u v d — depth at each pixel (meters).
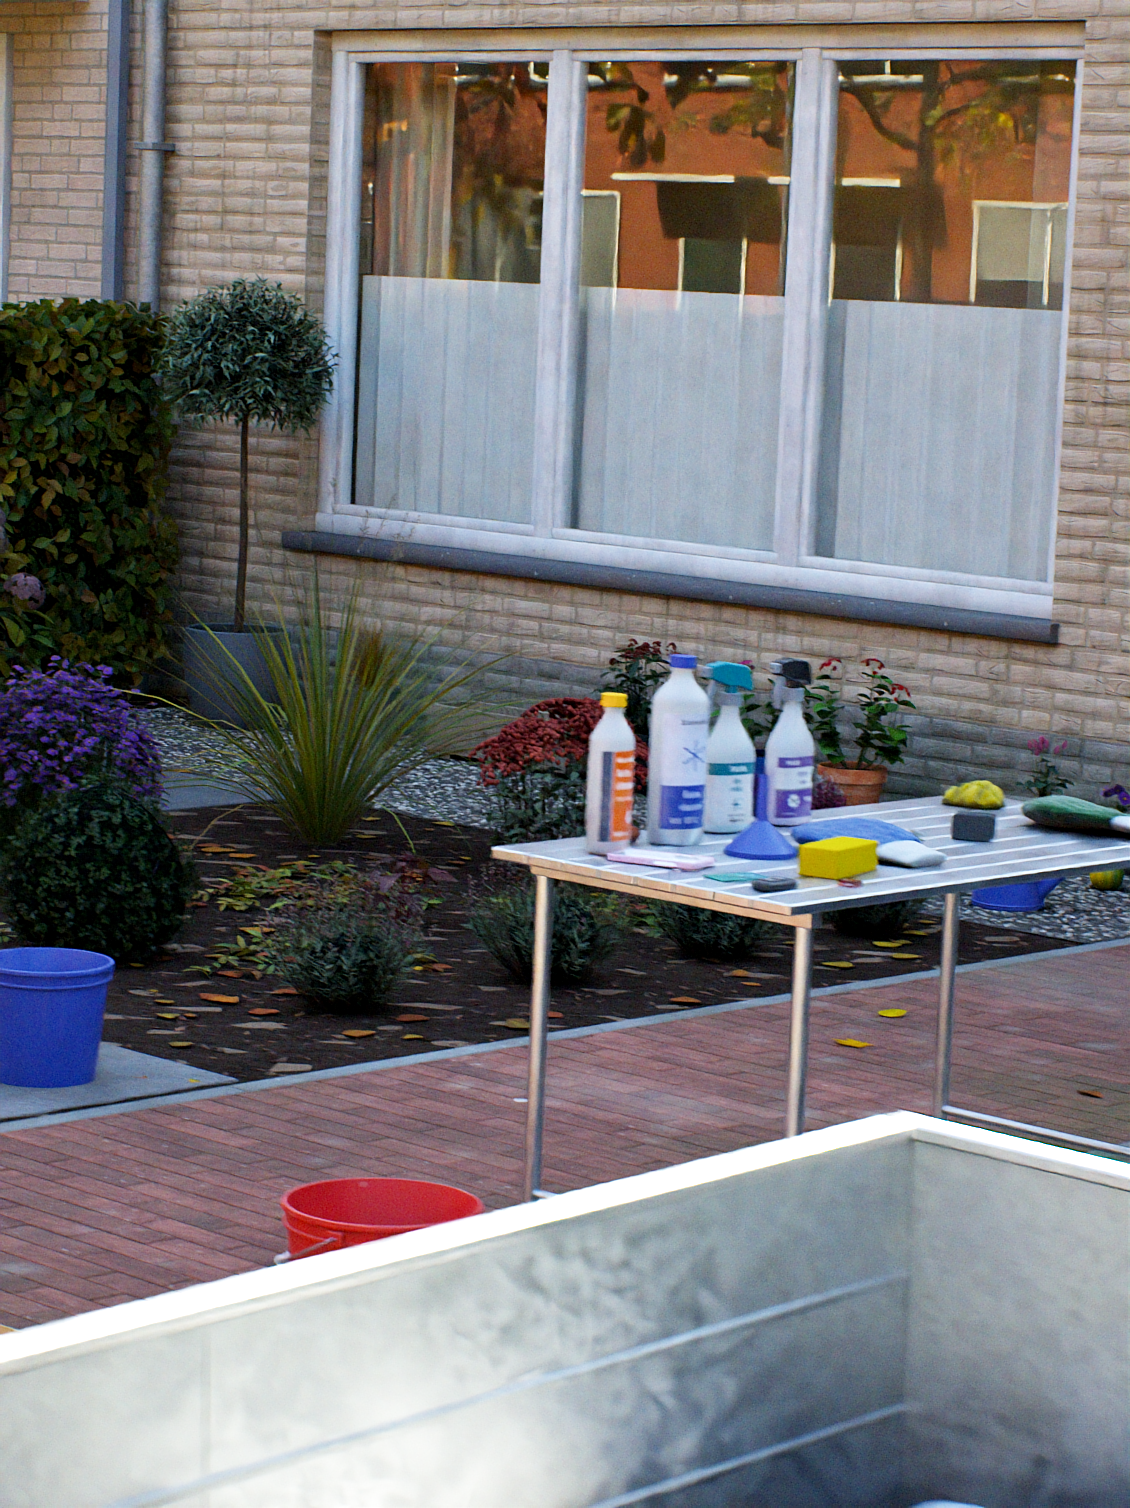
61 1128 7.039
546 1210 3.006
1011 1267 3.247
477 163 14.631
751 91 14.411
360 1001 8.180
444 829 10.832
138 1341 2.705
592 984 8.641
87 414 12.947
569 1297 3.021
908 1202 3.316
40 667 13.045
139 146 13.467
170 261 13.558
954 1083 7.749
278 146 13.131
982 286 13.716
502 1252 2.960
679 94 14.662
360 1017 8.157
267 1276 2.814
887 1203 3.296
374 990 8.157
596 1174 6.859
